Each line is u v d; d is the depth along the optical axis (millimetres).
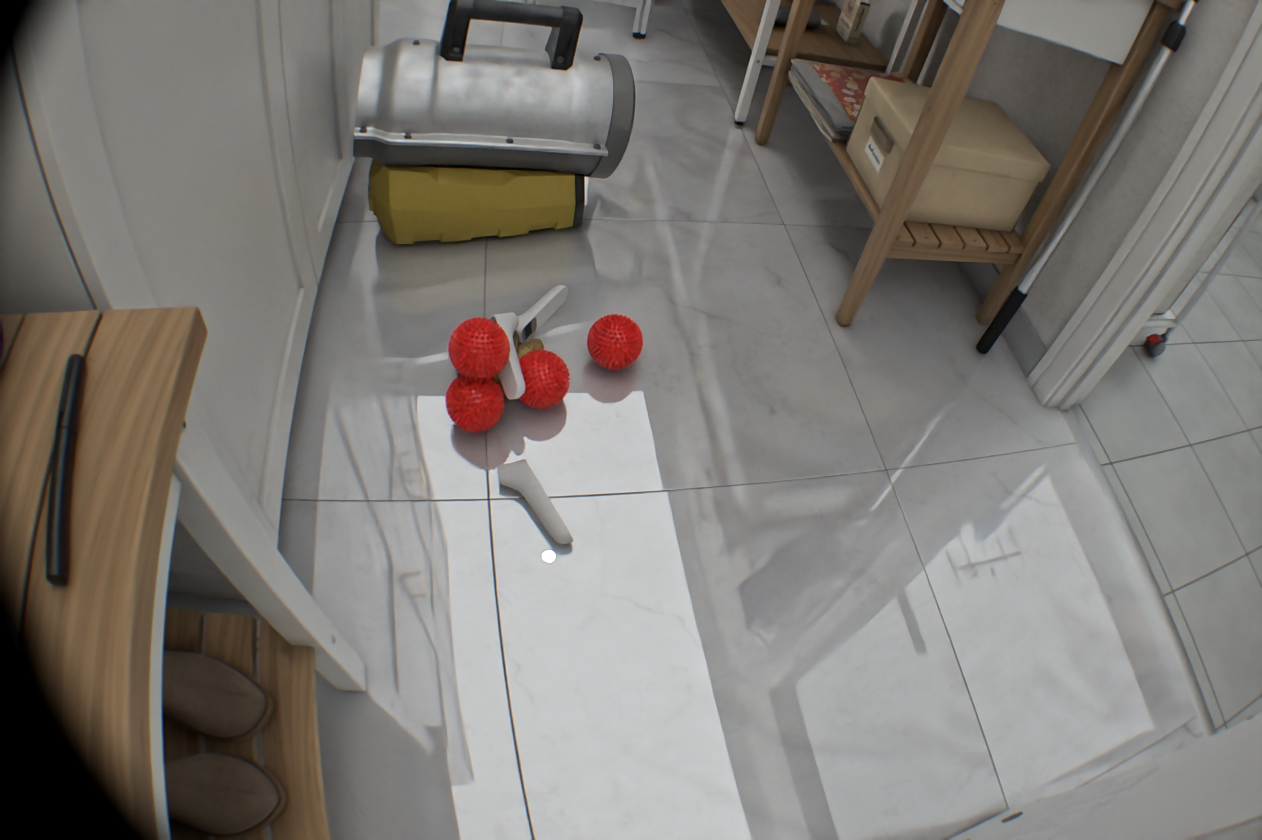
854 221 1577
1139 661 941
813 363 1246
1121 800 439
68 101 258
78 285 324
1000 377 1335
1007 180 1197
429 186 1120
